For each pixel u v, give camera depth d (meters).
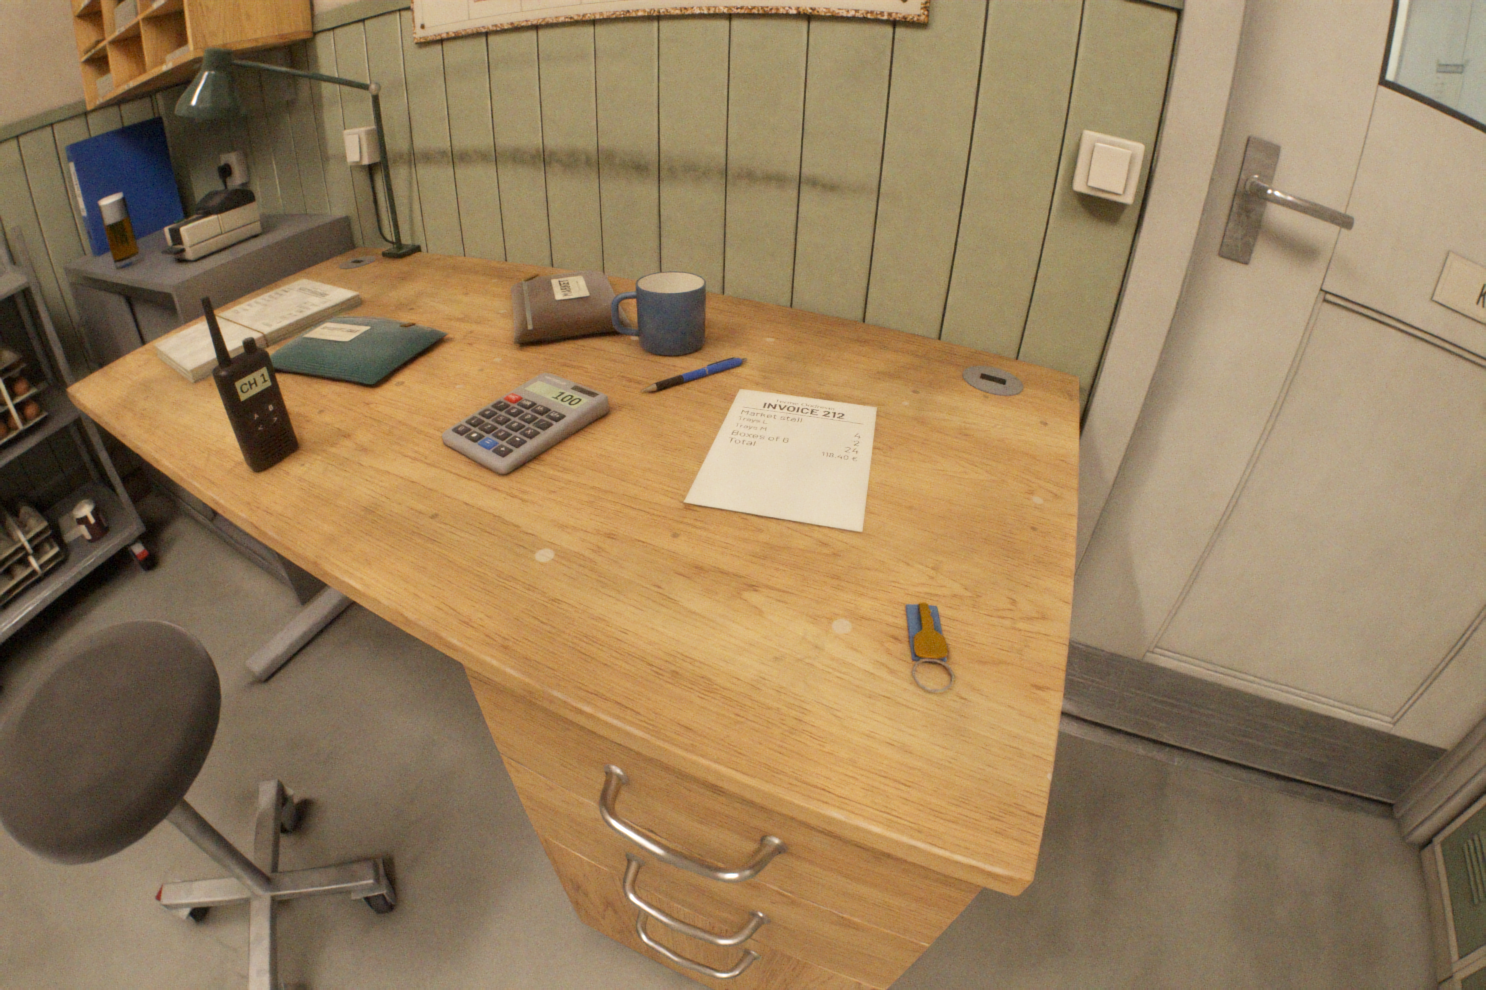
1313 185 0.585
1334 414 0.717
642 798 0.480
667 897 0.607
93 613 1.289
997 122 0.679
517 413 0.636
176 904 0.717
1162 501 0.906
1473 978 0.527
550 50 0.855
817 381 0.743
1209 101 0.541
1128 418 0.783
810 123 0.777
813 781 0.355
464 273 1.056
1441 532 0.691
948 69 0.669
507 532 0.520
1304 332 0.685
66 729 0.485
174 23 0.875
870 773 0.359
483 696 0.507
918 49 0.670
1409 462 0.680
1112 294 0.726
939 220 0.778
